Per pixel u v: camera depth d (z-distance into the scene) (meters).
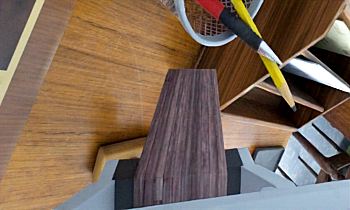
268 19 0.289
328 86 0.466
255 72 0.280
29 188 0.238
